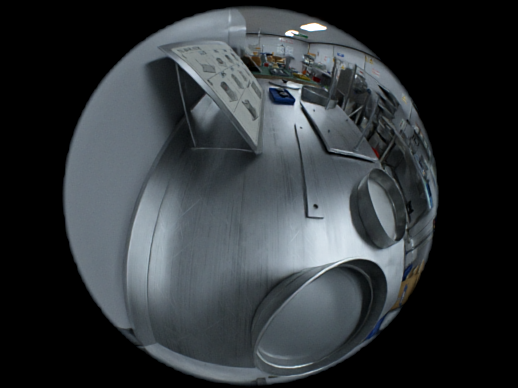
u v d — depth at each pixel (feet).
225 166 0.957
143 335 0.208
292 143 1.106
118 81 0.181
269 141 1.104
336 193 0.871
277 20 2.641
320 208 0.783
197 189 0.861
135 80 0.320
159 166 0.744
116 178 0.445
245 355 0.349
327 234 0.728
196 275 0.607
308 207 0.786
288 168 0.962
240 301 0.552
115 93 0.224
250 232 0.736
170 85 0.697
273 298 0.435
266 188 0.875
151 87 0.502
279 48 12.086
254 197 0.841
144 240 0.596
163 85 0.615
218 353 0.344
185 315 0.476
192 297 0.542
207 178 0.904
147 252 0.608
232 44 1.871
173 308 0.487
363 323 0.256
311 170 0.928
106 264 0.295
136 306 0.341
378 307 0.243
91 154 0.226
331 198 0.850
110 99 0.211
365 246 0.670
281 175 0.929
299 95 1.815
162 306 0.478
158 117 0.712
